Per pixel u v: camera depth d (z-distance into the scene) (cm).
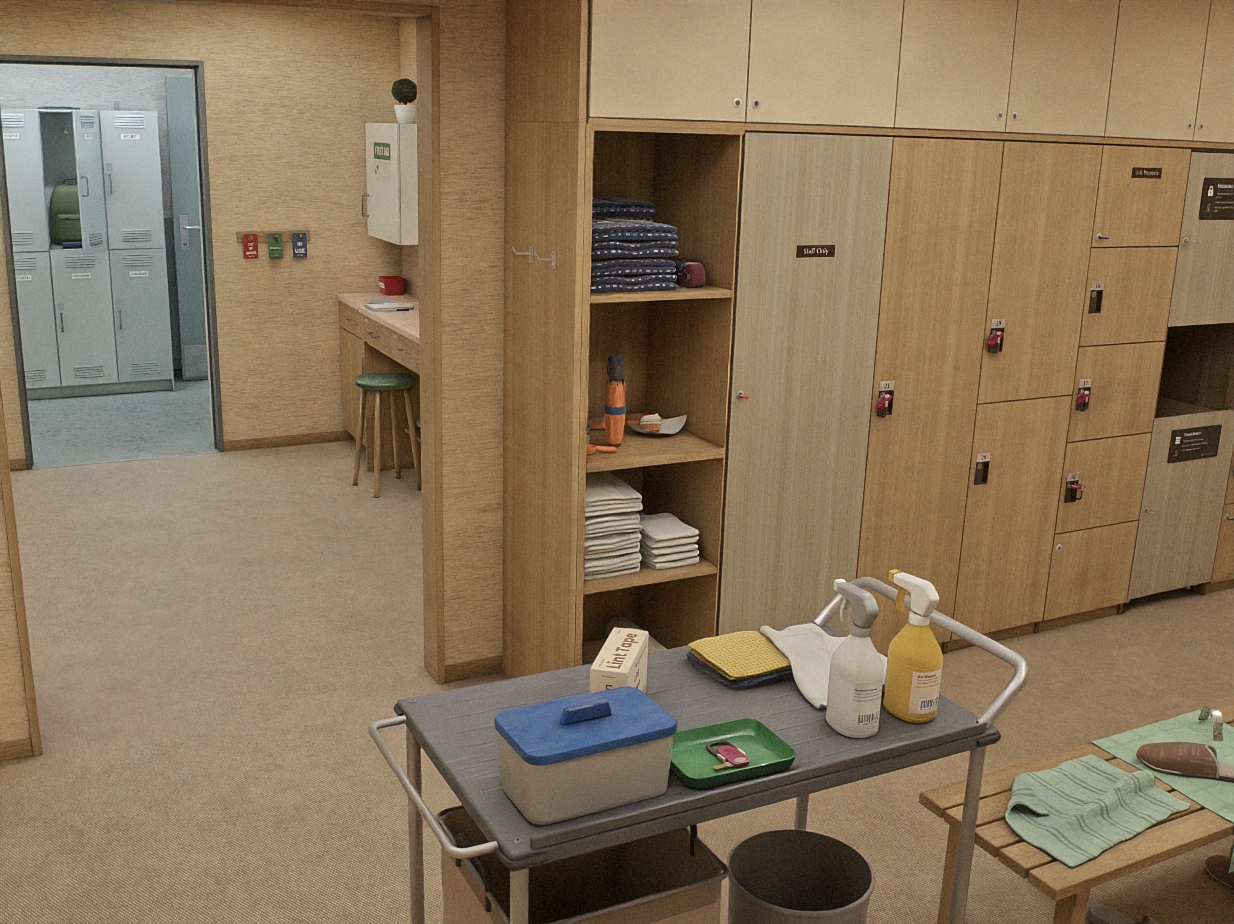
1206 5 412.8
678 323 384.0
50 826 313.4
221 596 468.5
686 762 184.8
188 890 289.8
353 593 475.8
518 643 395.6
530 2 339.3
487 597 402.7
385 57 654.9
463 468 387.1
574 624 358.8
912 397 396.0
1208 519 483.8
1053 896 226.8
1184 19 409.6
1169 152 422.0
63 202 774.5
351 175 662.8
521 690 207.5
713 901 189.2
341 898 289.2
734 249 351.3
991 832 244.7
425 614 405.9
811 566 394.5
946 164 378.5
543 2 331.8
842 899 231.2
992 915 289.5
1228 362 477.0
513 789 176.6
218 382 657.4
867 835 322.0
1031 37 381.3
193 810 323.6
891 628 418.0
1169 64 411.6
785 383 371.5
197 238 819.7
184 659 413.4
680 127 334.3
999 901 294.9
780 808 334.0
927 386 397.8
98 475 618.4
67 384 777.8
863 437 390.8
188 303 828.0
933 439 404.8
